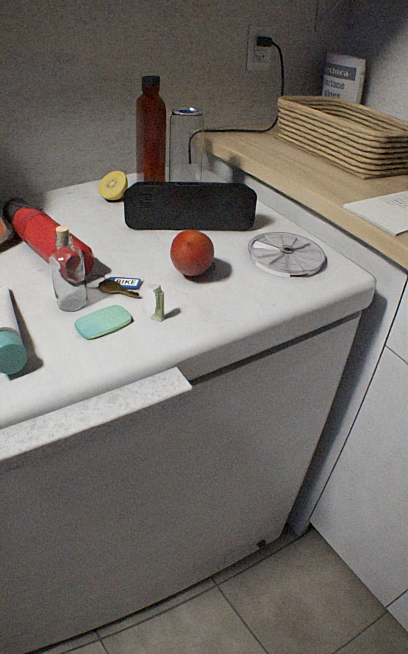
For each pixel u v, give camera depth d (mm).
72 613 758
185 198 664
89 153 908
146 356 474
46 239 564
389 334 699
